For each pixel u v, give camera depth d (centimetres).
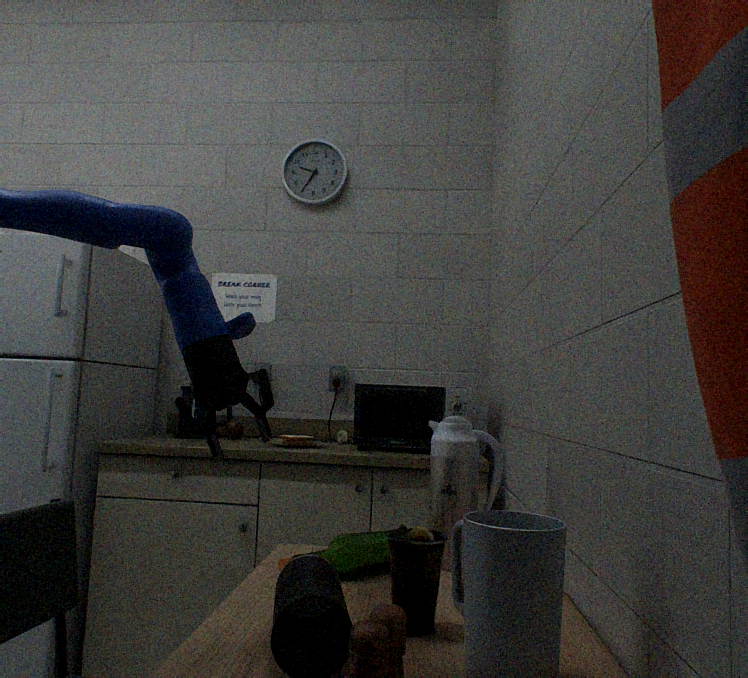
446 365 262.3
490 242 266.0
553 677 71.3
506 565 70.6
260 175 277.6
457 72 274.7
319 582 80.4
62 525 127.4
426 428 244.0
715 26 26.5
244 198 277.2
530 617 70.0
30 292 207.7
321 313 269.1
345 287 269.3
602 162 102.0
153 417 266.8
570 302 120.8
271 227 274.8
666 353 72.8
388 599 105.0
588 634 92.6
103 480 210.7
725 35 25.5
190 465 208.7
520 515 82.4
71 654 208.6
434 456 129.3
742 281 23.5
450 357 262.5
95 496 220.7
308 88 279.8
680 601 66.7
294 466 205.8
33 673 195.0
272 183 276.8
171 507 207.8
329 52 280.7
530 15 181.8
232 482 206.9
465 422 130.4
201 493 207.5
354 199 272.9
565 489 119.7
